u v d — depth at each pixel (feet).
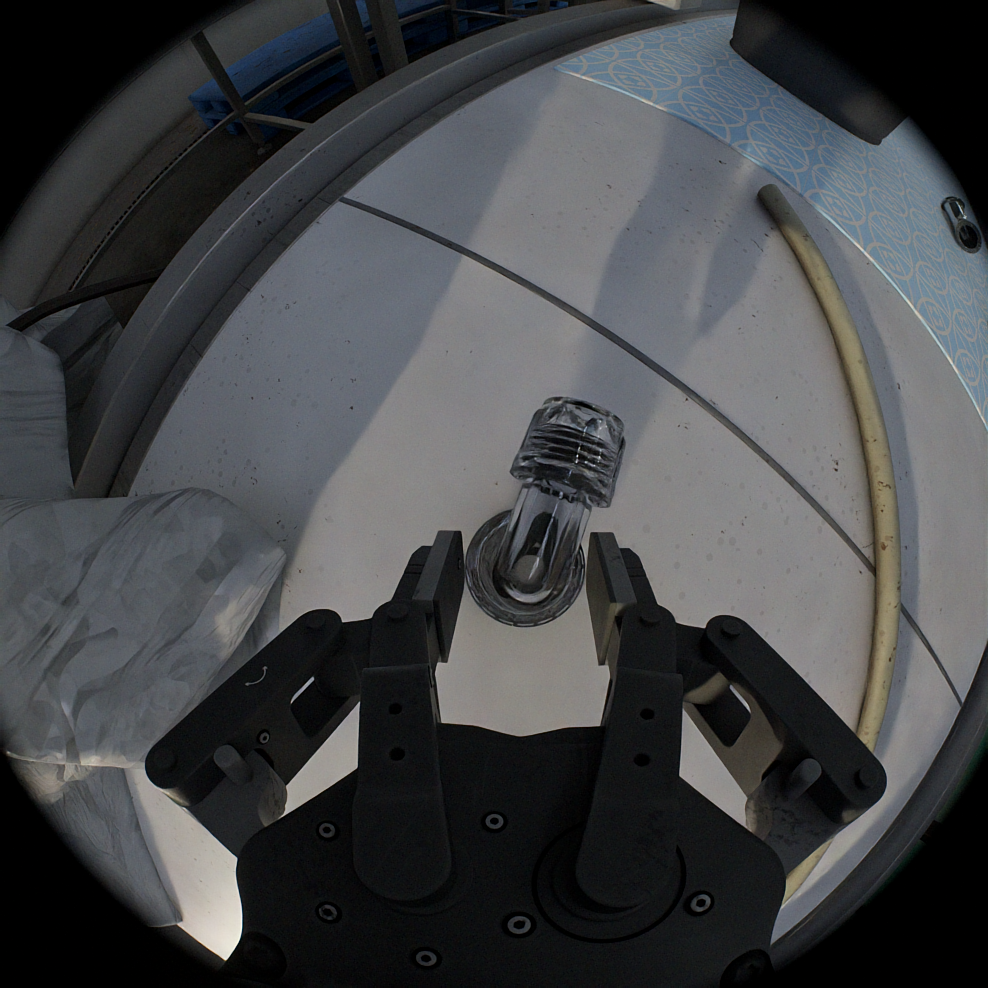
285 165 0.531
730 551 0.531
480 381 0.569
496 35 0.579
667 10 0.716
